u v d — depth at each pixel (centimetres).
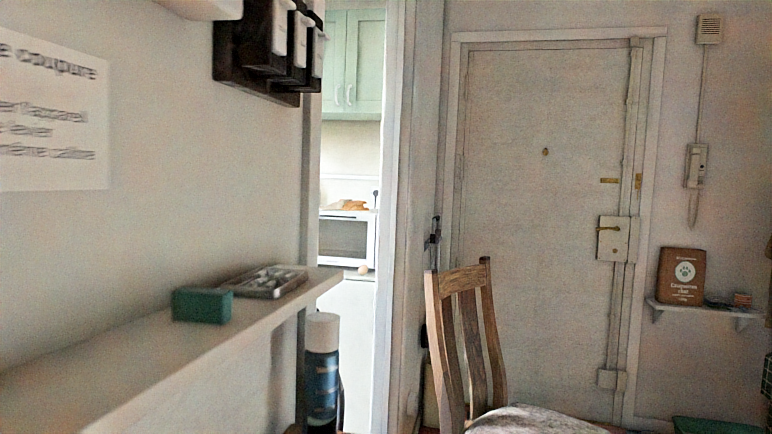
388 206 176.6
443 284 162.5
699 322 244.0
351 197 281.1
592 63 246.4
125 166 36.3
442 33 260.1
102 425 23.2
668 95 239.6
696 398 246.9
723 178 236.8
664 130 241.2
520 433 153.3
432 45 221.9
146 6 37.5
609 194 249.2
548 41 250.4
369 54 241.0
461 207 266.8
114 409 24.0
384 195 176.7
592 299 254.9
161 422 44.9
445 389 151.7
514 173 259.2
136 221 37.8
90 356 30.5
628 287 250.3
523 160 257.7
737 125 233.8
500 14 254.9
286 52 50.3
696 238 241.5
